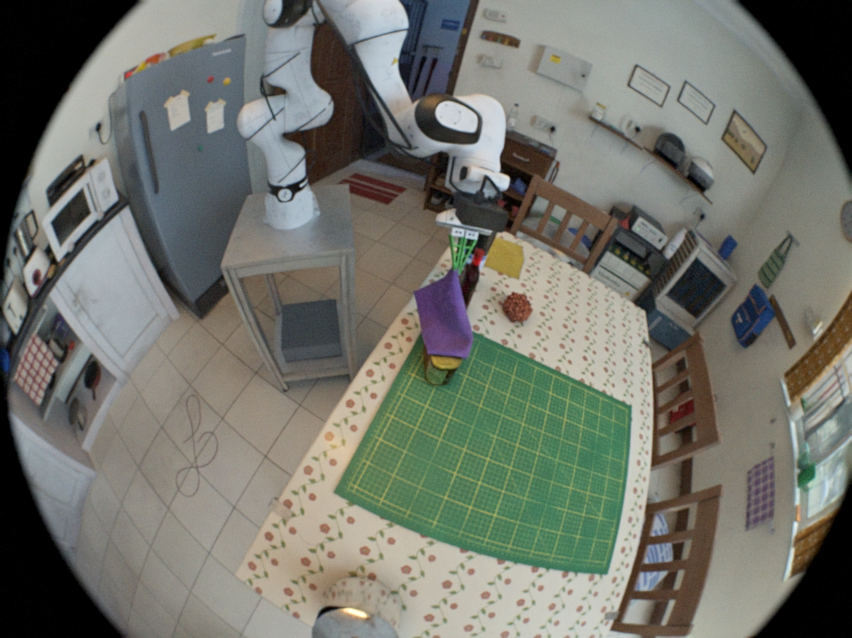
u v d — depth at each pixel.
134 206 0.805
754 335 1.018
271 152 0.555
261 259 0.659
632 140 1.469
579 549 0.420
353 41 0.279
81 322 0.534
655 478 1.300
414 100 3.175
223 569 0.652
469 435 0.542
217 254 1.228
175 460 0.857
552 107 1.589
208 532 0.732
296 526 0.372
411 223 2.198
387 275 1.813
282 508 0.383
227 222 1.197
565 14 0.960
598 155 1.693
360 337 1.511
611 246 1.906
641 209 1.799
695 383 0.683
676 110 1.095
